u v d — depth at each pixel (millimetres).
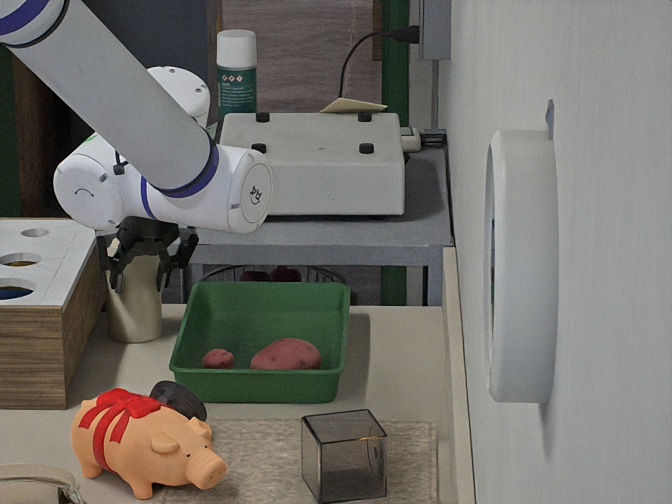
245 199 2250
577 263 891
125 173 2292
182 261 2599
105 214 2311
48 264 2547
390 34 3185
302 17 8895
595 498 801
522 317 999
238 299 2738
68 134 6615
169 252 2808
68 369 2450
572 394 910
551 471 1030
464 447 2115
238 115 3111
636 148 672
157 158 2149
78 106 2041
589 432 828
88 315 2605
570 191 930
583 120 867
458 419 2186
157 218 2310
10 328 2403
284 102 7439
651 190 632
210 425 2382
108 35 2010
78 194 2314
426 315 2749
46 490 1903
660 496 604
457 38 2799
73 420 2246
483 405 1851
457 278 2630
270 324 2711
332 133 3007
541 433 1104
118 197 2291
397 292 5235
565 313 952
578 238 887
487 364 1107
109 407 2227
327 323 2714
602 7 790
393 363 2580
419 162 3192
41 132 6116
